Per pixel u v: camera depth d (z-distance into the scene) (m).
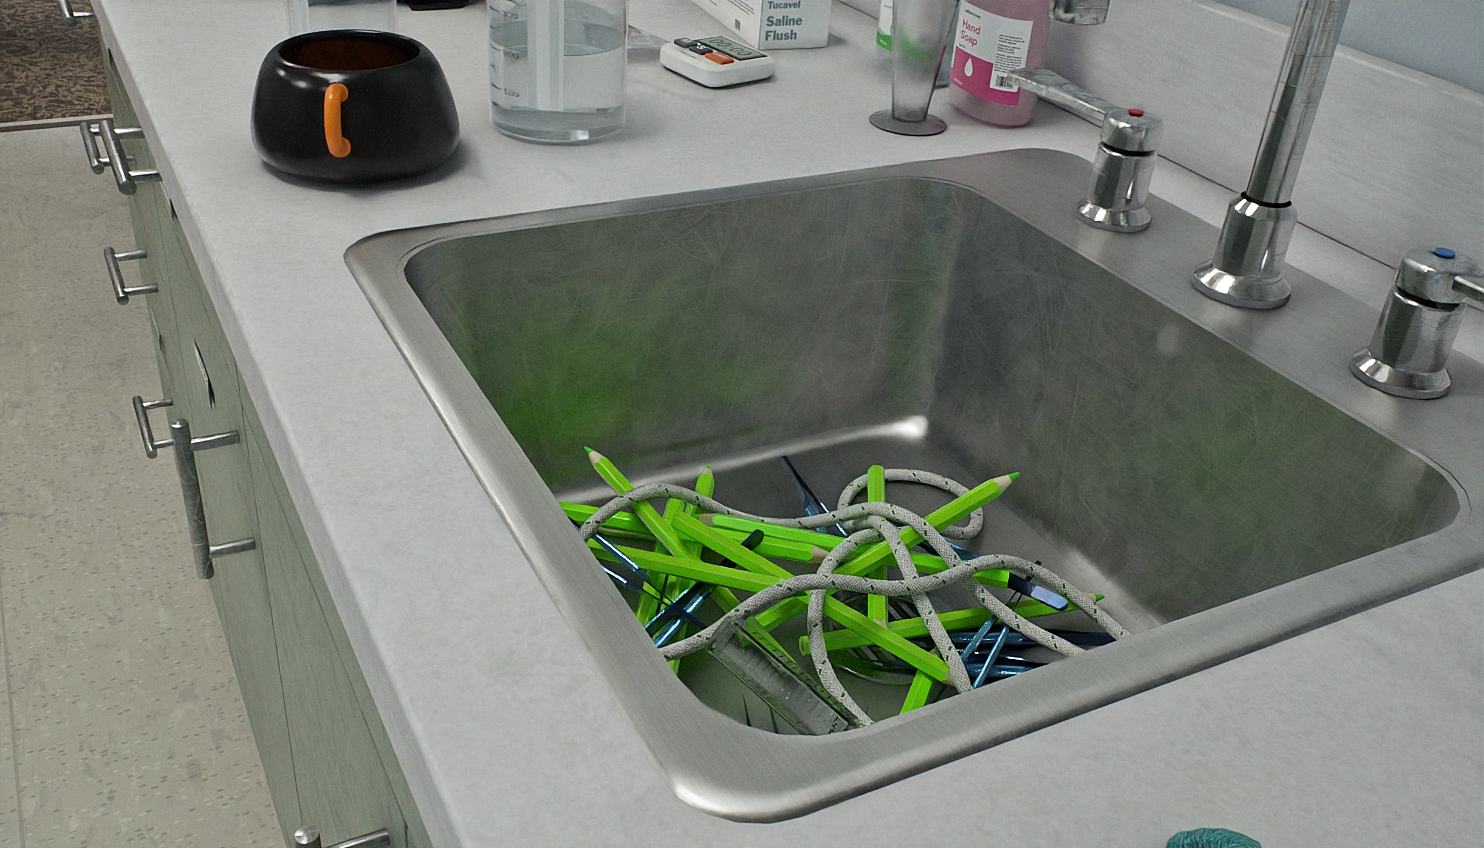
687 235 0.755
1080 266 0.727
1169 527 0.694
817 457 0.843
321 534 0.489
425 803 0.398
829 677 0.619
